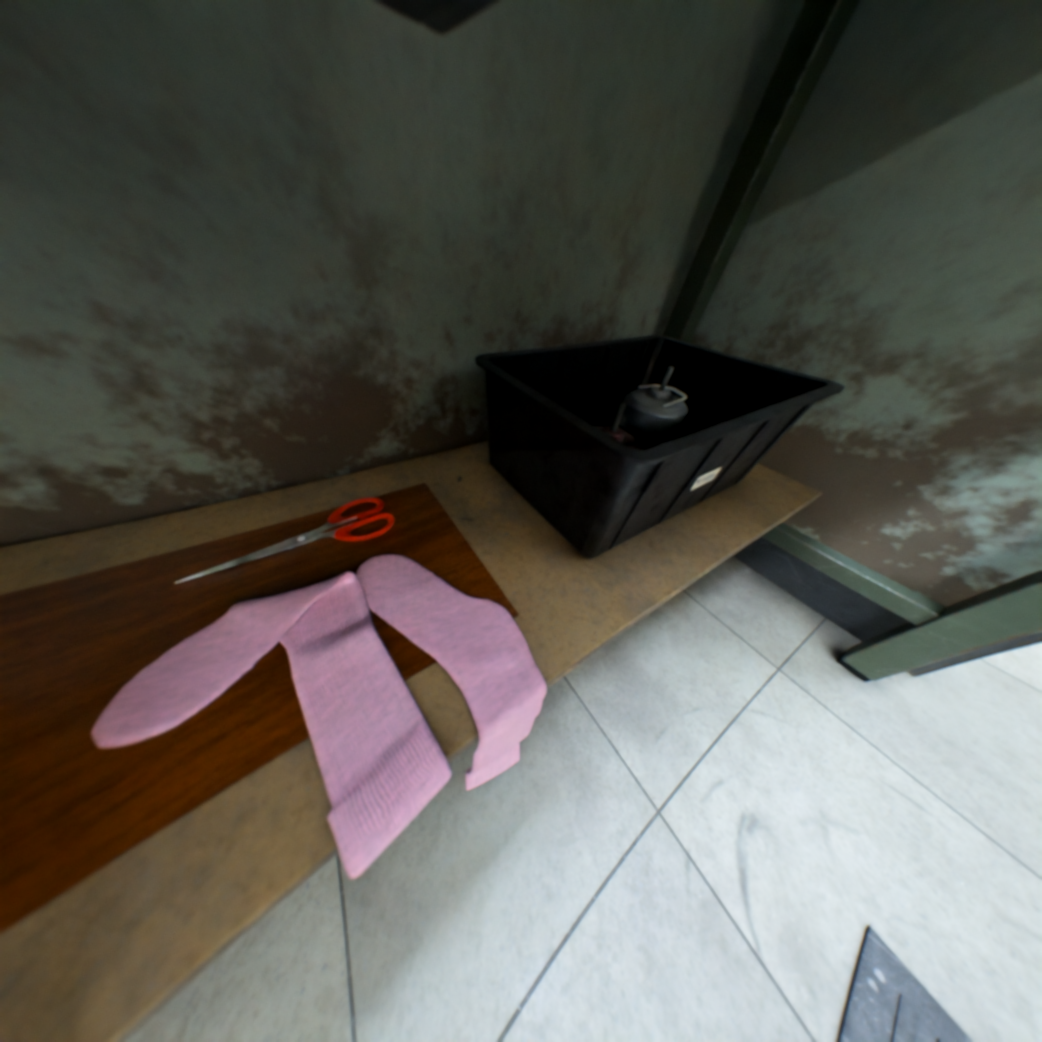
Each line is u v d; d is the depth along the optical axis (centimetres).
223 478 38.6
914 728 50.1
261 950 31.4
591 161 39.7
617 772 41.7
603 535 31.6
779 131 43.8
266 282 30.7
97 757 20.6
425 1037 29.2
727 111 45.9
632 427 47.6
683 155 45.9
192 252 27.8
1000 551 45.5
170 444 34.3
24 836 18.6
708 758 44.0
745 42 42.4
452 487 42.7
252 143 26.4
